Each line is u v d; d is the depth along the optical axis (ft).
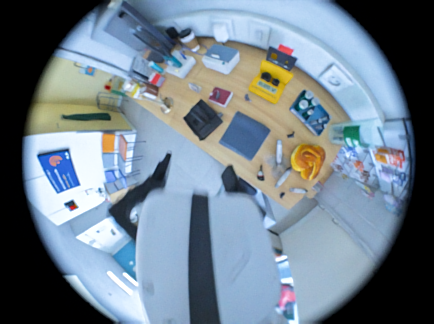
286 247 3.095
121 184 5.774
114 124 4.321
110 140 3.766
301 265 1.685
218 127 1.079
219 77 0.929
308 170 0.751
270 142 0.950
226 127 1.053
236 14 0.286
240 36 0.544
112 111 5.224
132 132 5.422
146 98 0.833
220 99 0.930
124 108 5.916
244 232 0.170
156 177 0.243
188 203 0.182
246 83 0.868
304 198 3.442
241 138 1.016
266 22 0.266
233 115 1.000
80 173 2.443
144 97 0.799
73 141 1.659
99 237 4.371
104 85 3.539
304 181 0.901
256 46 0.673
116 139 4.434
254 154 1.016
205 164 4.543
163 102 1.091
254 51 0.711
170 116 1.233
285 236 3.731
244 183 3.343
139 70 0.824
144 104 1.352
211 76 0.949
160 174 0.250
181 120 1.195
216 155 1.160
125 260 7.525
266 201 2.603
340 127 0.523
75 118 1.733
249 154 1.028
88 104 3.124
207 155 4.412
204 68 0.941
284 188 0.998
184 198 0.188
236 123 0.992
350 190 1.023
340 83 0.300
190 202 0.186
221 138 1.079
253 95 0.884
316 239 2.074
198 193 0.211
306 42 0.248
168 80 1.116
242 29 0.439
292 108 0.730
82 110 2.474
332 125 0.612
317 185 1.788
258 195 4.120
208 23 0.456
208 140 1.148
